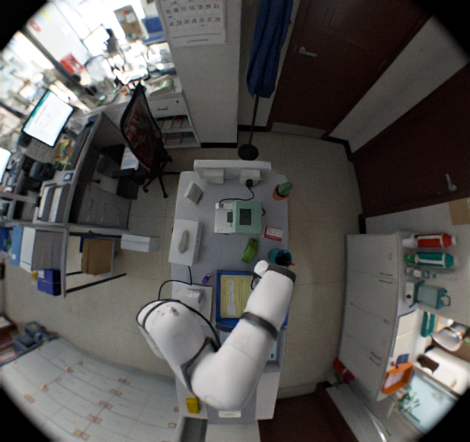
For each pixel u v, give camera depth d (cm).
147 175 103.4
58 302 121.6
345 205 150.5
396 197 102.2
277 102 118.1
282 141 163.4
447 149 50.3
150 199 148.3
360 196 152.8
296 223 145.8
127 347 117.9
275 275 27.1
